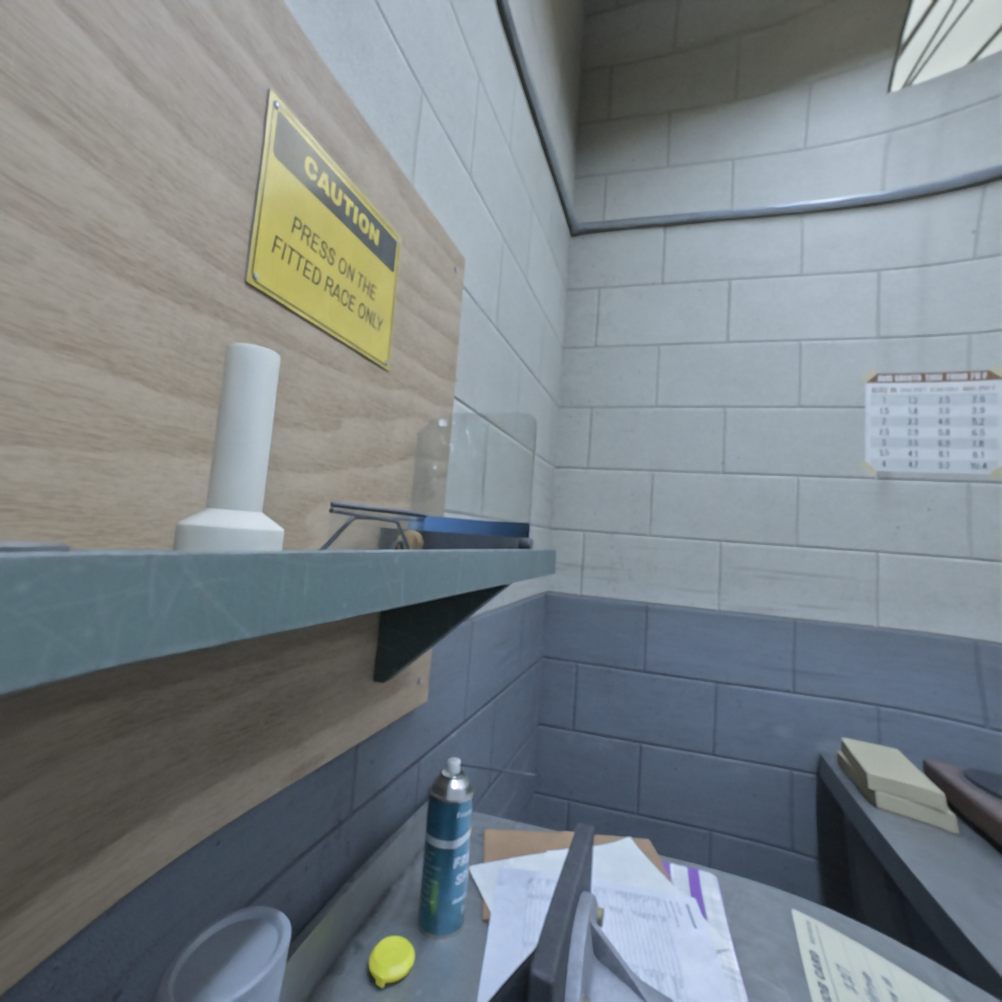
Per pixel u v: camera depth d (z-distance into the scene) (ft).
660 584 5.510
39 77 1.128
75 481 1.153
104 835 1.274
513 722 4.755
